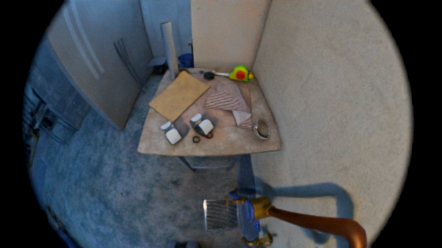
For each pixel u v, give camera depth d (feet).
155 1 2.657
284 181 0.969
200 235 2.056
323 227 0.218
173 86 1.336
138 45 3.766
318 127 0.607
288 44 0.799
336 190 0.362
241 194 2.490
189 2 3.107
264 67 1.389
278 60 1.034
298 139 0.833
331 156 0.469
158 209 2.338
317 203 0.482
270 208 0.780
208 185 2.903
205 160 3.306
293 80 0.854
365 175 0.191
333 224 0.179
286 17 0.673
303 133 0.772
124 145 3.257
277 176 1.116
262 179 1.489
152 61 5.106
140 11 2.820
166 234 1.937
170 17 3.638
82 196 1.680
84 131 3.231
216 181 2.982
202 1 0.827
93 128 3.414
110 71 2.498
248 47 1.450
